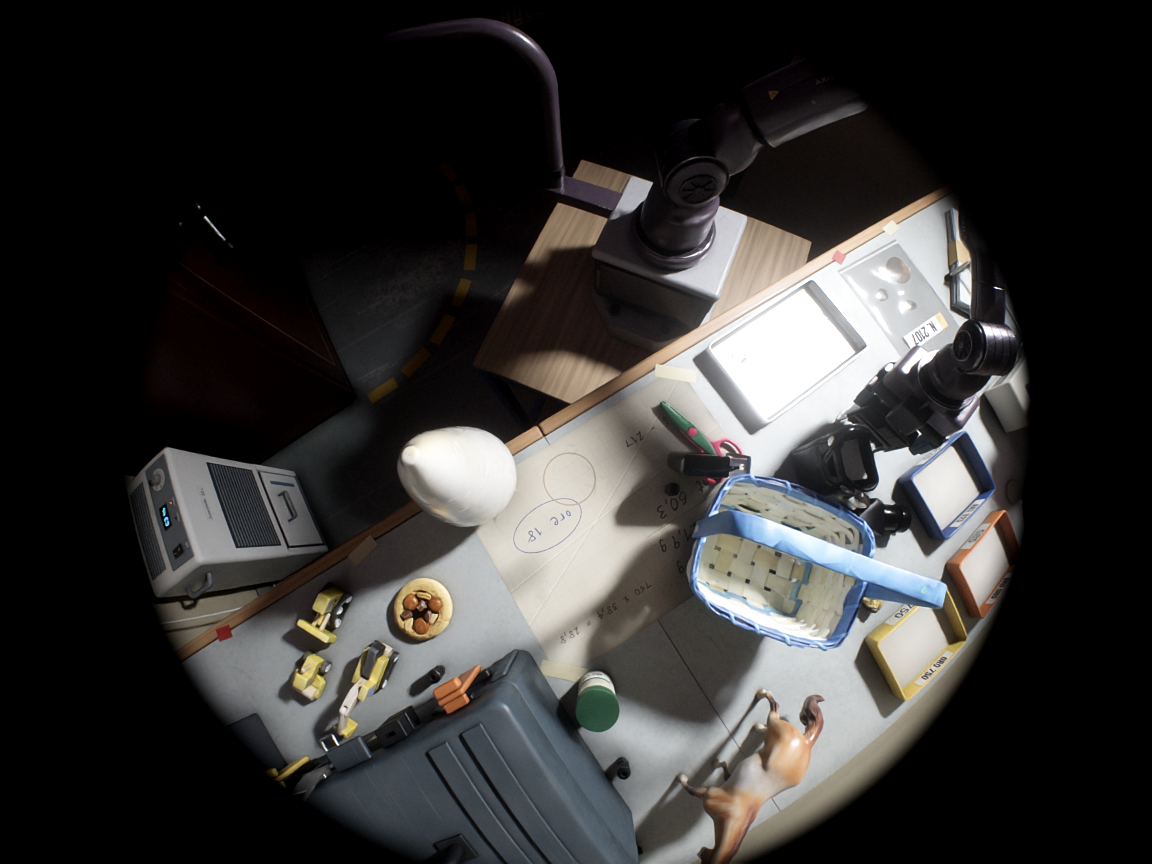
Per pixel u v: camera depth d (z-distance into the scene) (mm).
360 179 1551
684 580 507
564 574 512
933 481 515
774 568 502
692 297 606
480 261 1620
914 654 470
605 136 1738
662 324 704
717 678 482
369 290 1611
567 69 1844
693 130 427
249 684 490
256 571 1120
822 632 399
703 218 508
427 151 1754
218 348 883
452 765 328
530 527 525
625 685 484
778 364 556
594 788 394
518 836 316
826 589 433
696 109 1606
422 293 1599
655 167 1694
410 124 1797
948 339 561
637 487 532
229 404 1068
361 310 1594
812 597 449
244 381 1033
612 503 528
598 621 500
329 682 491
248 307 986
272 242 1395
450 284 1603
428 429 1487
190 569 838
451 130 1776
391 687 489
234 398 1061
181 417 977
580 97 1796
